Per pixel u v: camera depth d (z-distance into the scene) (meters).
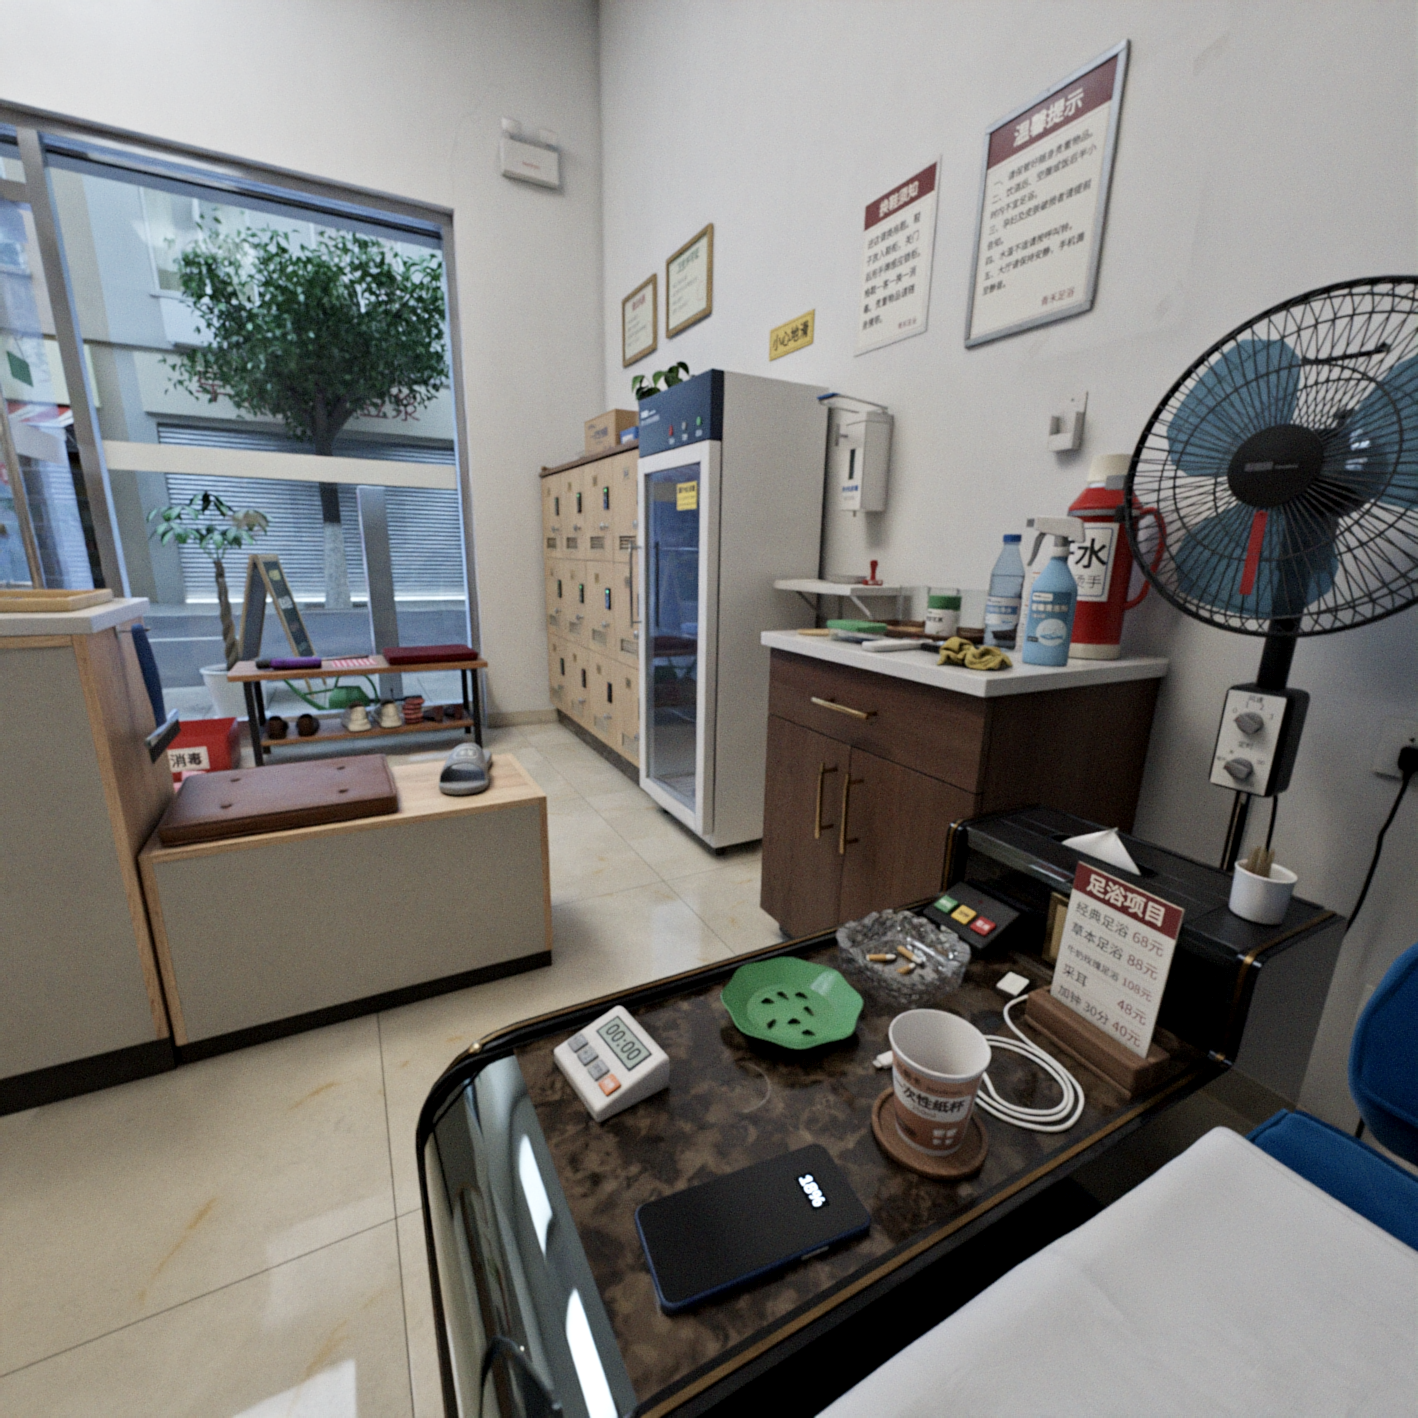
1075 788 1.238
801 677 1.500
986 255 1.528
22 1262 0.942
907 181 1.707
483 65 3.078
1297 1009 0.670
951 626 1.439
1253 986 0.604
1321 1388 0.351
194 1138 1.144
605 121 3.303
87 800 1.128
